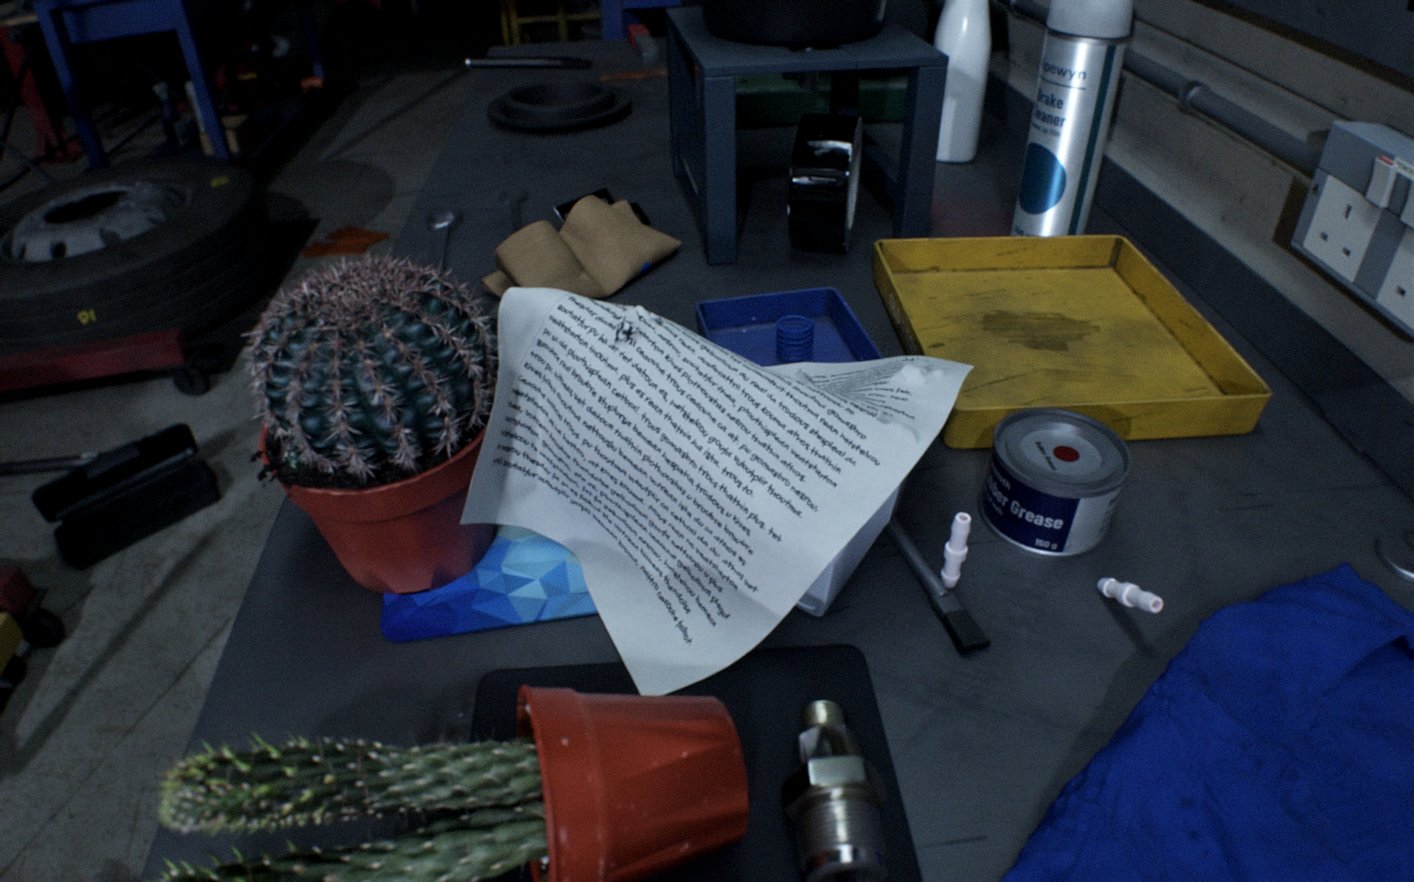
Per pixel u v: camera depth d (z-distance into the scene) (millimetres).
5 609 1412
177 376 2129
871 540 445
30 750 1329
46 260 2194
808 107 1034
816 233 720
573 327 421
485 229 818
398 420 361
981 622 428
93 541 1665
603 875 278
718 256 742
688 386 409
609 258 712
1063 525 446
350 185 3368
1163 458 528
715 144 681
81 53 3973
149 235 2262
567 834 269
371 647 420
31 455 1991
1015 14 1005
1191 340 612
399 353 354
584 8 4282
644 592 436
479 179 925
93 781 1290
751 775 358
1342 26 487
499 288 696
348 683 402
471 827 300
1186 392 579
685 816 290
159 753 1340
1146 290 673
